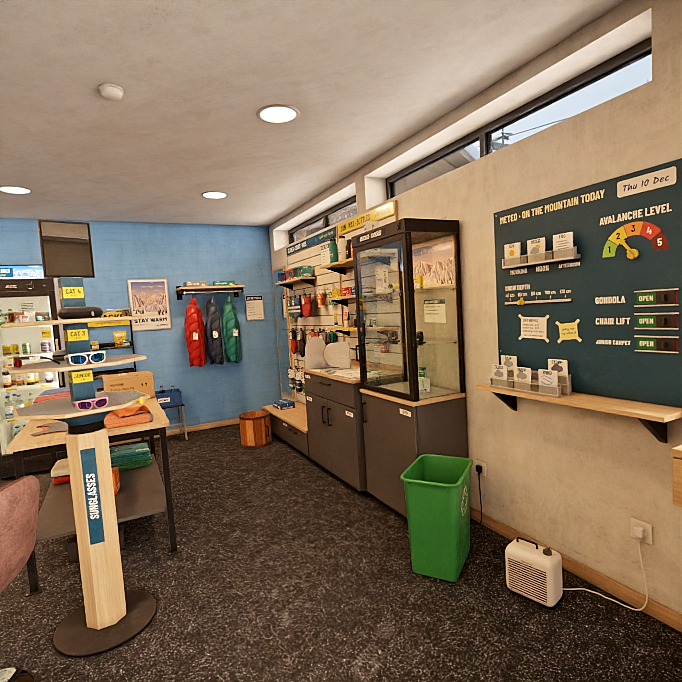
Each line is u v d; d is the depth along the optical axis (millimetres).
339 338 4112
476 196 2481
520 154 2199
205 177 3530
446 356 2785
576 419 2059
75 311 1722
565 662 1623
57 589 2275
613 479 1928
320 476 3600
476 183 2472
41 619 2048
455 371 2723
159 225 5055
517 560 1972
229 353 4979
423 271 2911
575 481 2093
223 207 4531
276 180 3728
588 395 1961
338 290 3775
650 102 1667
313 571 2290
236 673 1667
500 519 2542
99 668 1734
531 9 1726
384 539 2562
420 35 1847
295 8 1635
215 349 4882
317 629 1871
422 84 2259
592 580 2046
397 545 2488
